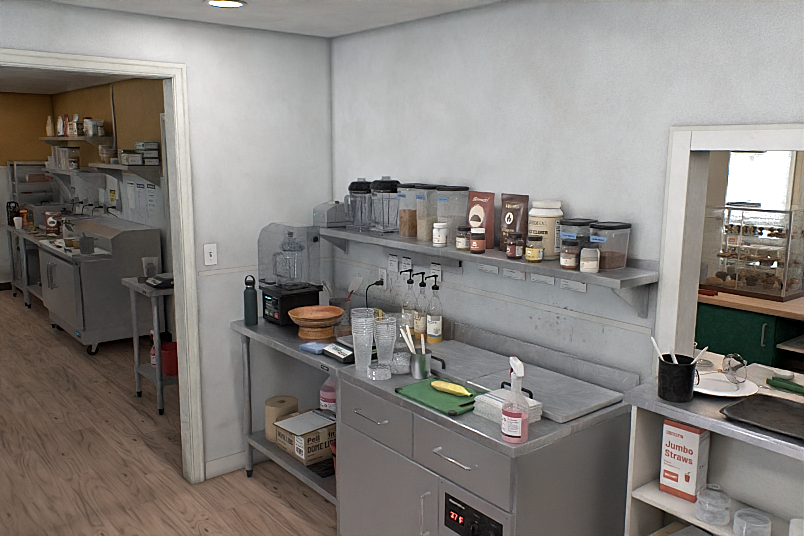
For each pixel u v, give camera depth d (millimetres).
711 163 8531
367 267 3970
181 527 3422
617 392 2653
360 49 3812
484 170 3180
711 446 2455
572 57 2748
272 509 3589
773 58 2178
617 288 2403
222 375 3882
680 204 2444
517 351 3084
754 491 2355
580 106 2742
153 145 6221
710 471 2468
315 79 3992
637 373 2667
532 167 2960
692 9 2359
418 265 3617
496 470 2294
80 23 3192
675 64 2424
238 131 3741
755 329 4233
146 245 6278
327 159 4117
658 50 2467
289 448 3635
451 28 3251
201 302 3743
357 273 4058
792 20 2127
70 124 7553
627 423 2630
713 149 2335
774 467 2295
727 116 2304
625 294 2523
